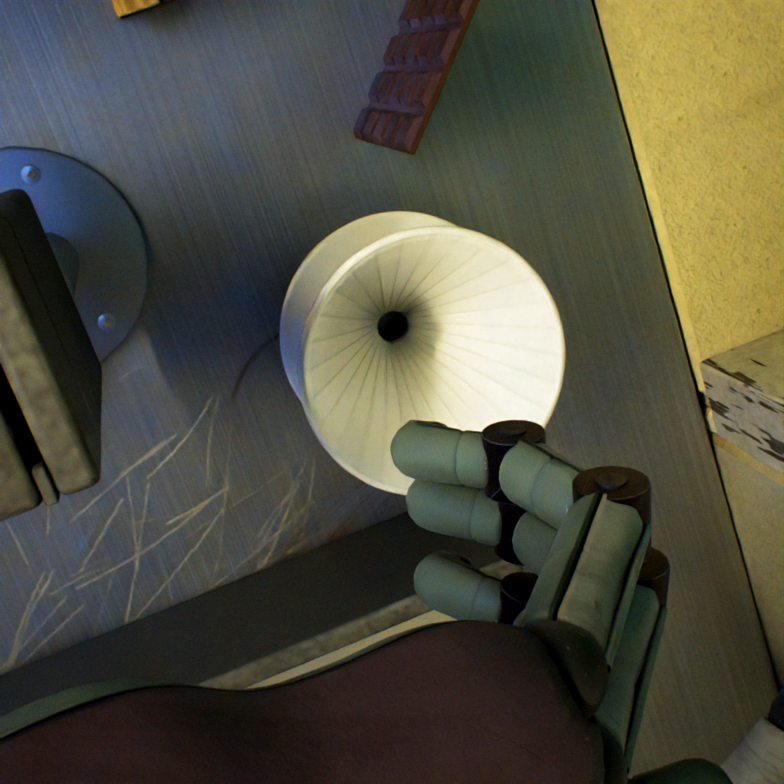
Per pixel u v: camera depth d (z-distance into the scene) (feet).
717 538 2.391
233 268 2.090
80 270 2.013
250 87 2.030
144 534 2.162
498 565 1.932
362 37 2.048
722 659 2.454
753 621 2.449
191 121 2.024
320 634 1.902
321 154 2.077
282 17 2.016
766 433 2.111
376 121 1.935
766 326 2.312
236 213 2.071
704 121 2.199
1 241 1.250
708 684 2.460
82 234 2.003
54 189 1.982
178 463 2.146
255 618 2.022
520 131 2.136
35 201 1.978
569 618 0.697
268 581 2.137
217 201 2.060
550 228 2.186
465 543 2.027
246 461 2.170
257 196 2.071
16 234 1.392
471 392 1.963
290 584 2.097
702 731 2.481
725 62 2.182
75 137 1.994
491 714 0.625
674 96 2.177
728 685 2.470
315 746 0.586
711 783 0.901
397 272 1.888
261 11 2.008
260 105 2.040
